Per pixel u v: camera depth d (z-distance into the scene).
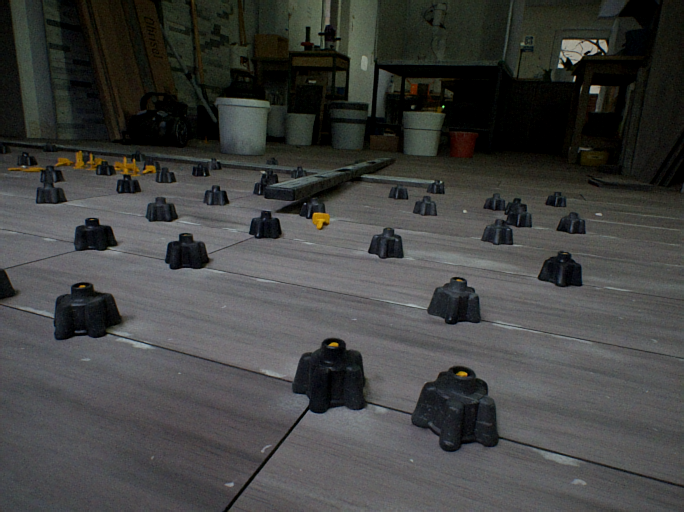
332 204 1.162
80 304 0.407
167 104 2.820
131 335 0.420
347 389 0.329
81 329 0.412
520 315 0.522
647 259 0.809
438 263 0.706
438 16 4.359
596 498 0.263
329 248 0.752
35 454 0.270
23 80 2.734
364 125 3.794
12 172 1.364
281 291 0.550
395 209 1.146
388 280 0.613
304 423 0.312
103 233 0.664
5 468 0.258
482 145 5.725
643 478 0.281
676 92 2.692
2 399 0.318
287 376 0.368
